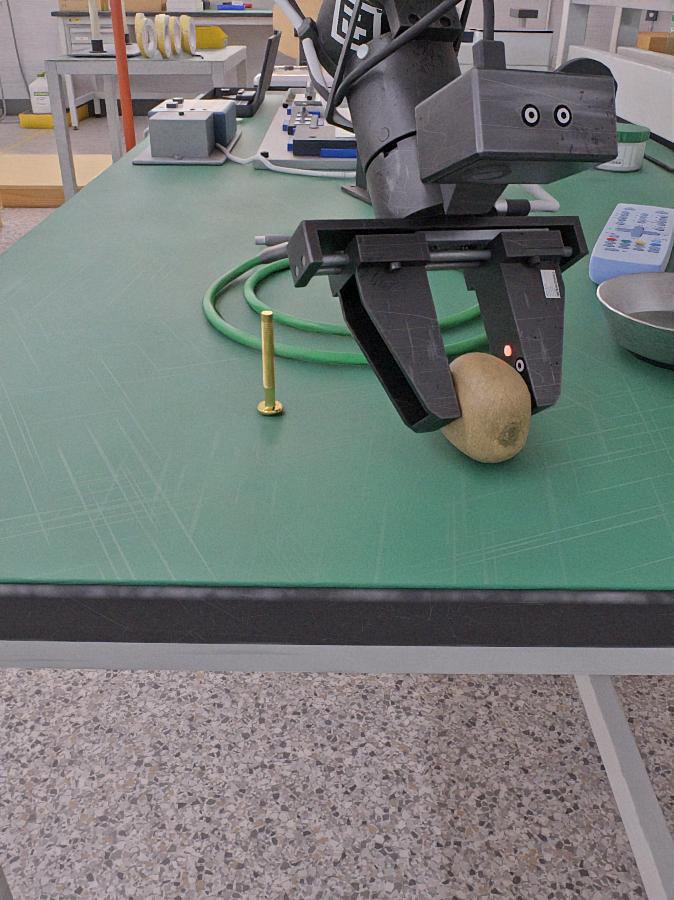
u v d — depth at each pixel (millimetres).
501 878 998
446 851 1029
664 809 1084
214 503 340
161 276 598
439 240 366
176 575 298
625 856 1024
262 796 1097
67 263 624
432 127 314
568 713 1228
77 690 1258
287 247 363
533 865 1013
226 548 313
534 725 1208
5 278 592
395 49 352
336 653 356
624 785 887
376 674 1295
